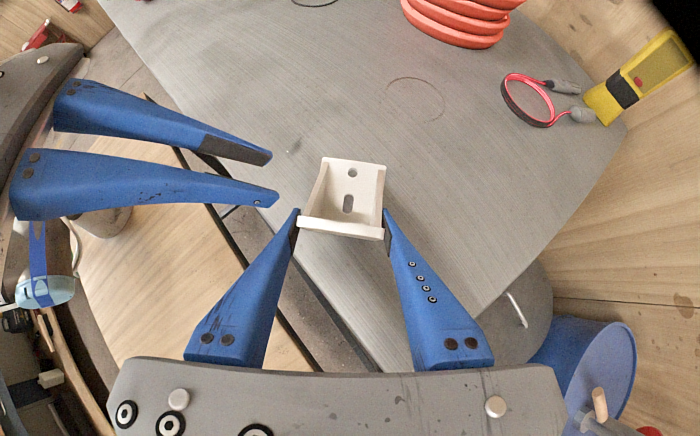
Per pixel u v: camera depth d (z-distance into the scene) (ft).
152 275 1.146
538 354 1.737
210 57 0.794
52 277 0.634
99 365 4.229
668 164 0.413
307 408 0.174
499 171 0.695
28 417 2.847
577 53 0.554
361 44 0.731
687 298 0.534
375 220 0.489
